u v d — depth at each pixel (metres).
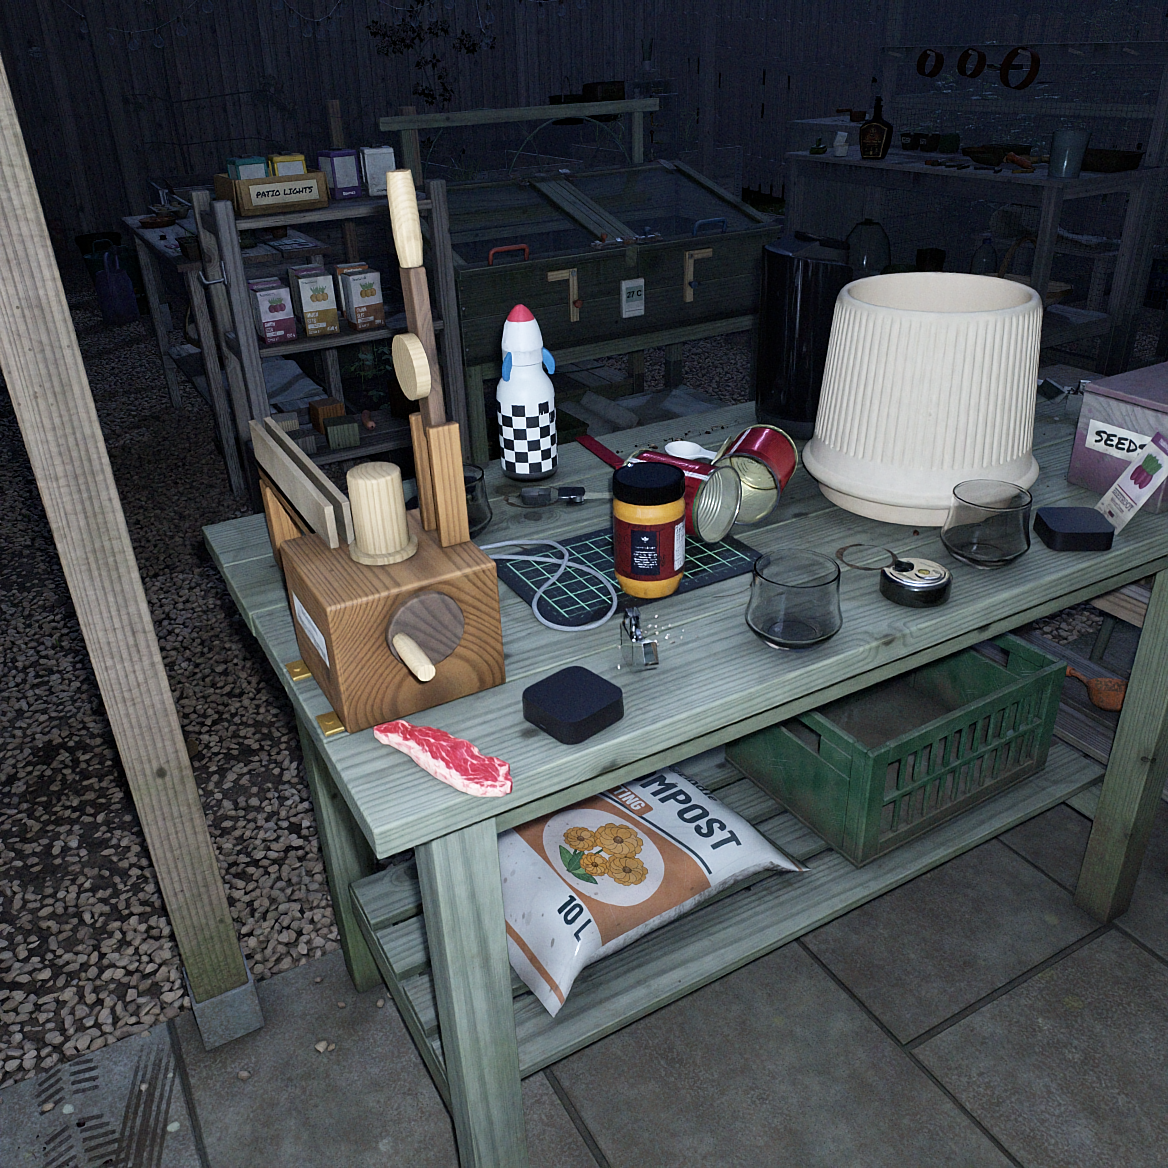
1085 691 1.946
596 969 1.294
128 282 5.533
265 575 1.145
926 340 1.099
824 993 1.536
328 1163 1.331
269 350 2.335
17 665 2.453
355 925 1.507
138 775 1.267
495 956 0.958
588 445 1.468
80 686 2.374
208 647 2.526
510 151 7.610
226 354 2.515
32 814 1.972
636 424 3.215
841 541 1.168
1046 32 5.663
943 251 4.431
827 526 1.205
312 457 2.498
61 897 1.775
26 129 6.789
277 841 1.889
